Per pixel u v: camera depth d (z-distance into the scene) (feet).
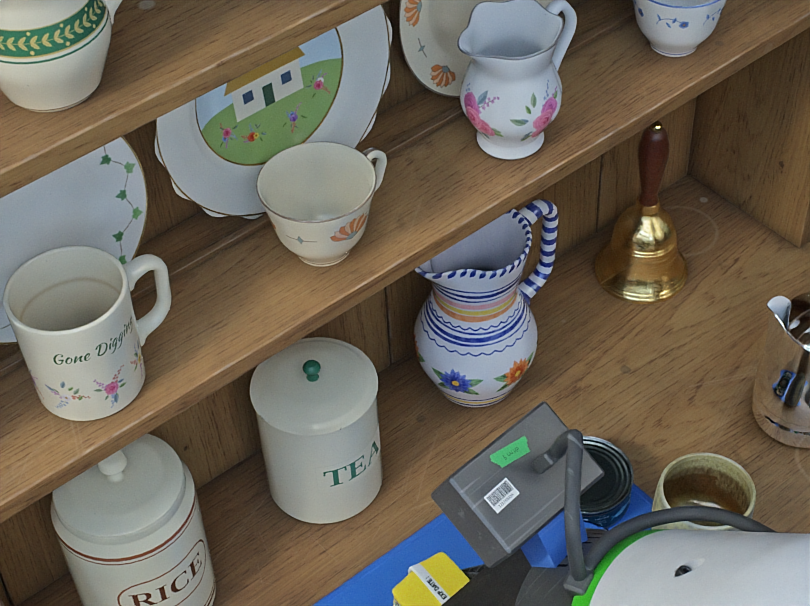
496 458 2.302
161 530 3.793
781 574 1.907
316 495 4.276
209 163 3.620
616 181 5.088
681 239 5.158
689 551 2.086
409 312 4.705
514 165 3.901
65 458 3.282
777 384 4.369
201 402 4.265
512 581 2.553
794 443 4.465
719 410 4.629
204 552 4.042
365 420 4.154
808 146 4.819
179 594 3.981
